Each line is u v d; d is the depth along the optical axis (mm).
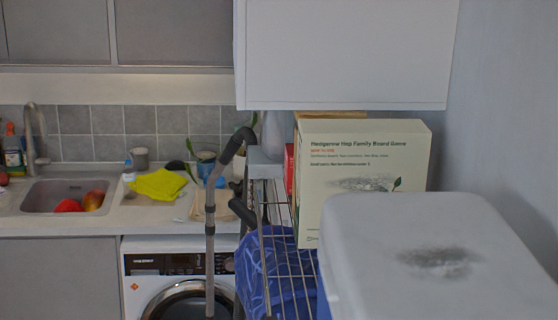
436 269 749
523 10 1046
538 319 669
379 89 1380
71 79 3127
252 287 1500
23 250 2736
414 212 876
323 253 877
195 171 3229
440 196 923
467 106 1287
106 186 3116
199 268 2760
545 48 975
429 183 1527
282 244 1580
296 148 1412
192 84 3183
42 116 2870
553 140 952
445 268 752
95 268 2796
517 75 1068
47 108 3163
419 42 1349
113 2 2649
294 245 1589
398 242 802
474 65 1250
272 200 2966
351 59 1351
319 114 1370
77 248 2753
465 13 1296
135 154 3171
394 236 816
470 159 1273
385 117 1889
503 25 1120
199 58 2763
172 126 3248
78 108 3175
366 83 1373
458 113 1336
